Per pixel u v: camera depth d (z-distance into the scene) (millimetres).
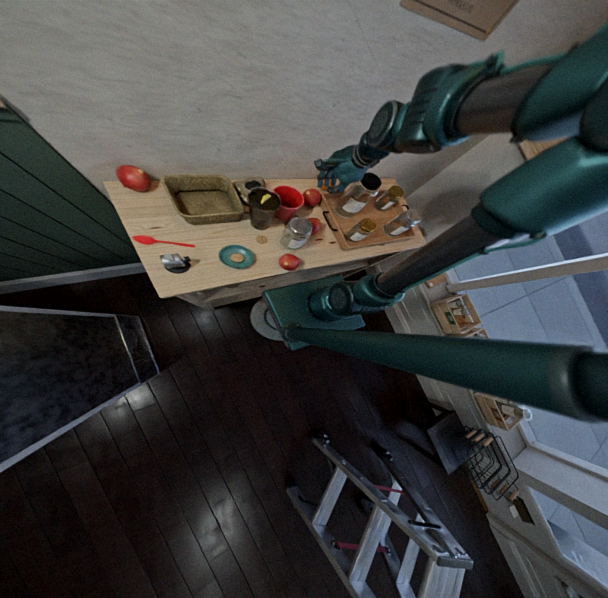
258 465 1247
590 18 458
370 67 435
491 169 833
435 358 148
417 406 1728
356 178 477
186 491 1108
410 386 1736
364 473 1472
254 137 527
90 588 933
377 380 1634
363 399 1564
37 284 989
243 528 1170
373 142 356
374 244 774
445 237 264
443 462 1364
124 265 1054
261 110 463
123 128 423
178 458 1119
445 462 1370
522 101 184
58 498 944
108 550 972
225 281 595
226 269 601
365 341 234
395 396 1668
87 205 592
